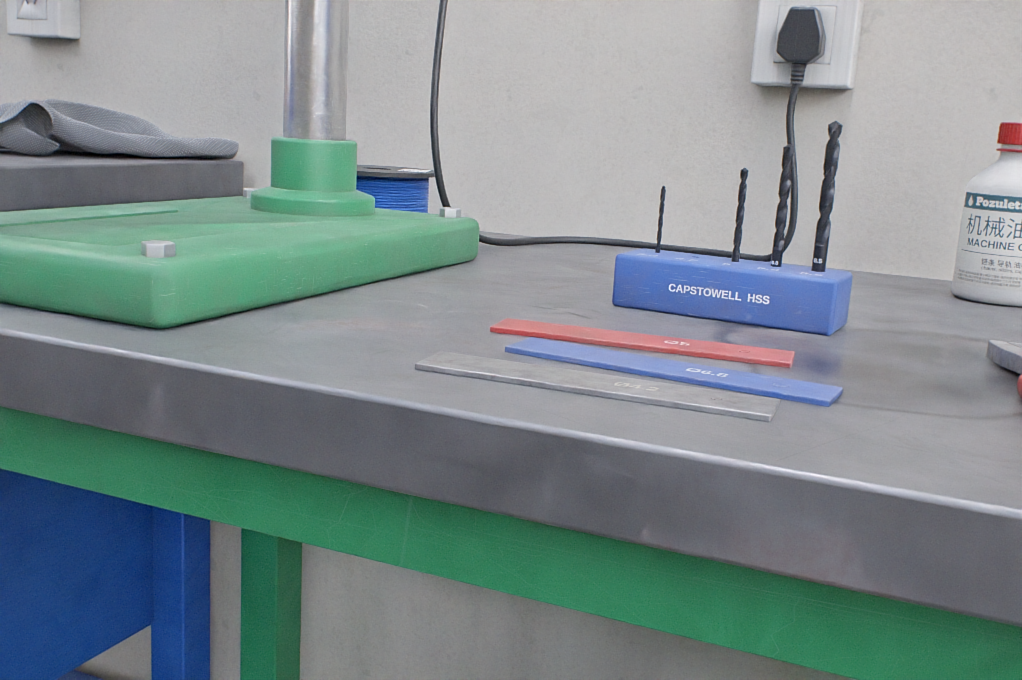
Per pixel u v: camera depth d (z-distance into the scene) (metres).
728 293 0.648
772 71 0.936
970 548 0.352
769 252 0.995
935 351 0.598
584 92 1.042
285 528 0.510
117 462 0.547
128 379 0.488
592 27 1.028
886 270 0.956
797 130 0.967
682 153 1.013
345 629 1.266
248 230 0.693
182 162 1.101
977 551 0.351
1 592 1.044
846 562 0.369
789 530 0.375
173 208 0.783
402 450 0.434
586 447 0.401
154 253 0.538
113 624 1.196
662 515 0.393
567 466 0.406
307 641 1.292
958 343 0.628
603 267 0.866
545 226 1.081
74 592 1.135
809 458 0.387
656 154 1.023
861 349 0.592
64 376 0.504
